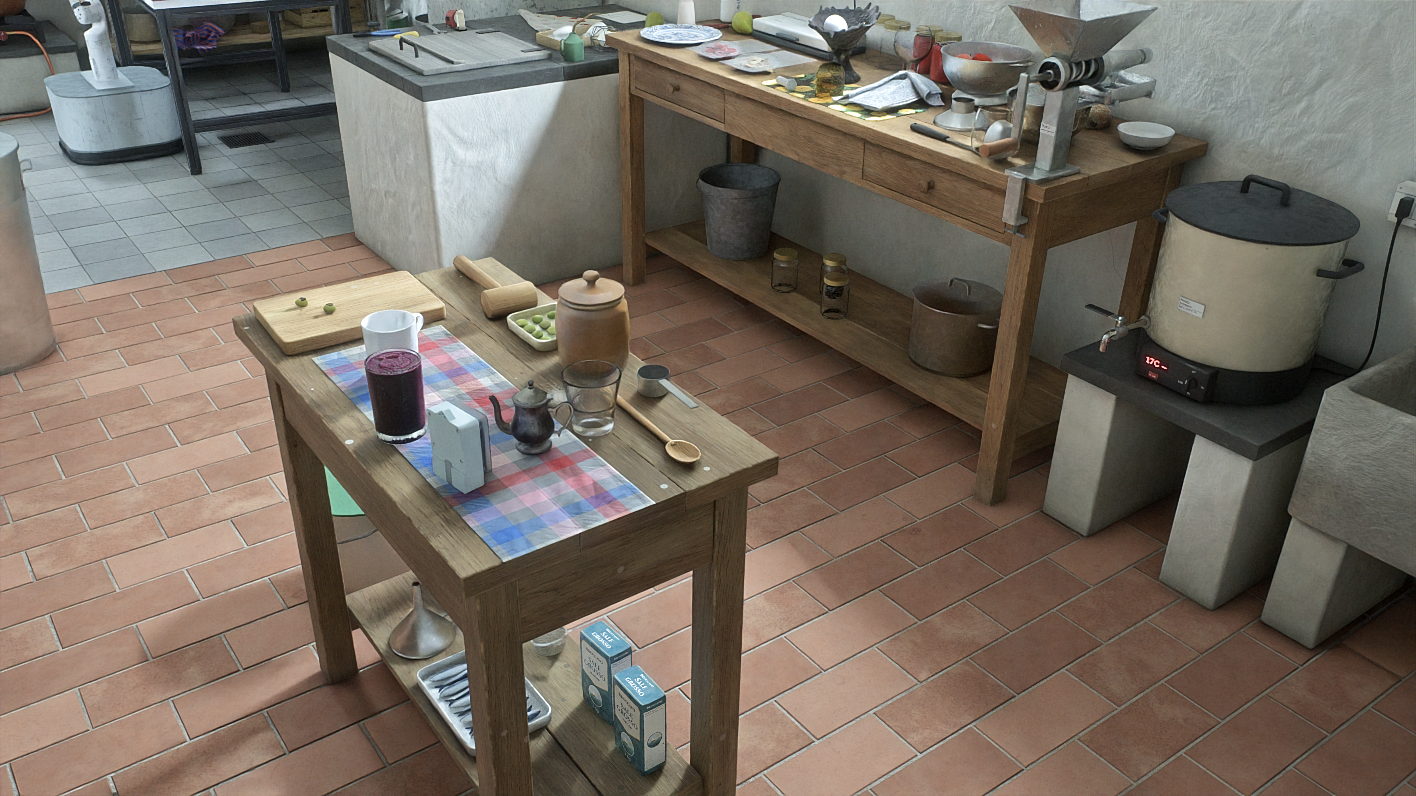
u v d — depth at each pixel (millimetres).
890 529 2913
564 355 1871
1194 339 2545
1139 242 2991
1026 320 2767
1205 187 2597
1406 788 2227
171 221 4645
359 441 1704
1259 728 2349
